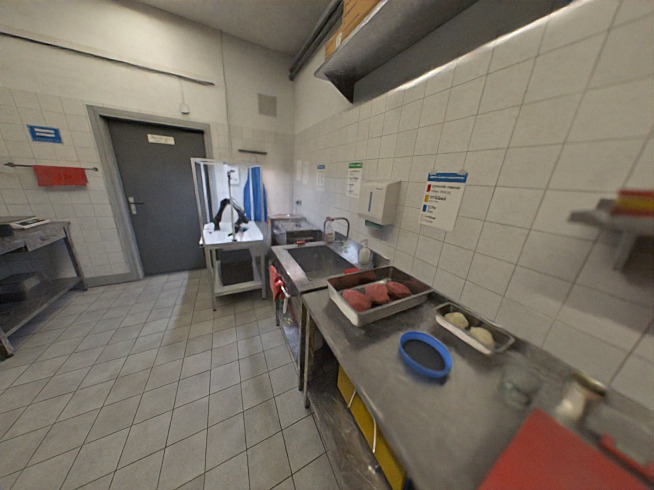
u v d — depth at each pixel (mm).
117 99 2059
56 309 2010
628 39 533
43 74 1806
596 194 599
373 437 914
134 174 2355
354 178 1689
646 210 404
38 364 1458
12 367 1425
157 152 2393
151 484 939
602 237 596
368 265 1482
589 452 463
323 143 2150
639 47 520
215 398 1312
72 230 2186
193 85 2299
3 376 1363
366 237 1617
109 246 2370
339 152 1876
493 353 715
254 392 1362
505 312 826
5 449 1022
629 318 567
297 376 1490
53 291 1980
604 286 600
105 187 2207
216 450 1068
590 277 622
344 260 1592
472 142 882
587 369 643
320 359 1422
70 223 2137
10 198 1924
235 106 2543
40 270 2162
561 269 676
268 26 2157
